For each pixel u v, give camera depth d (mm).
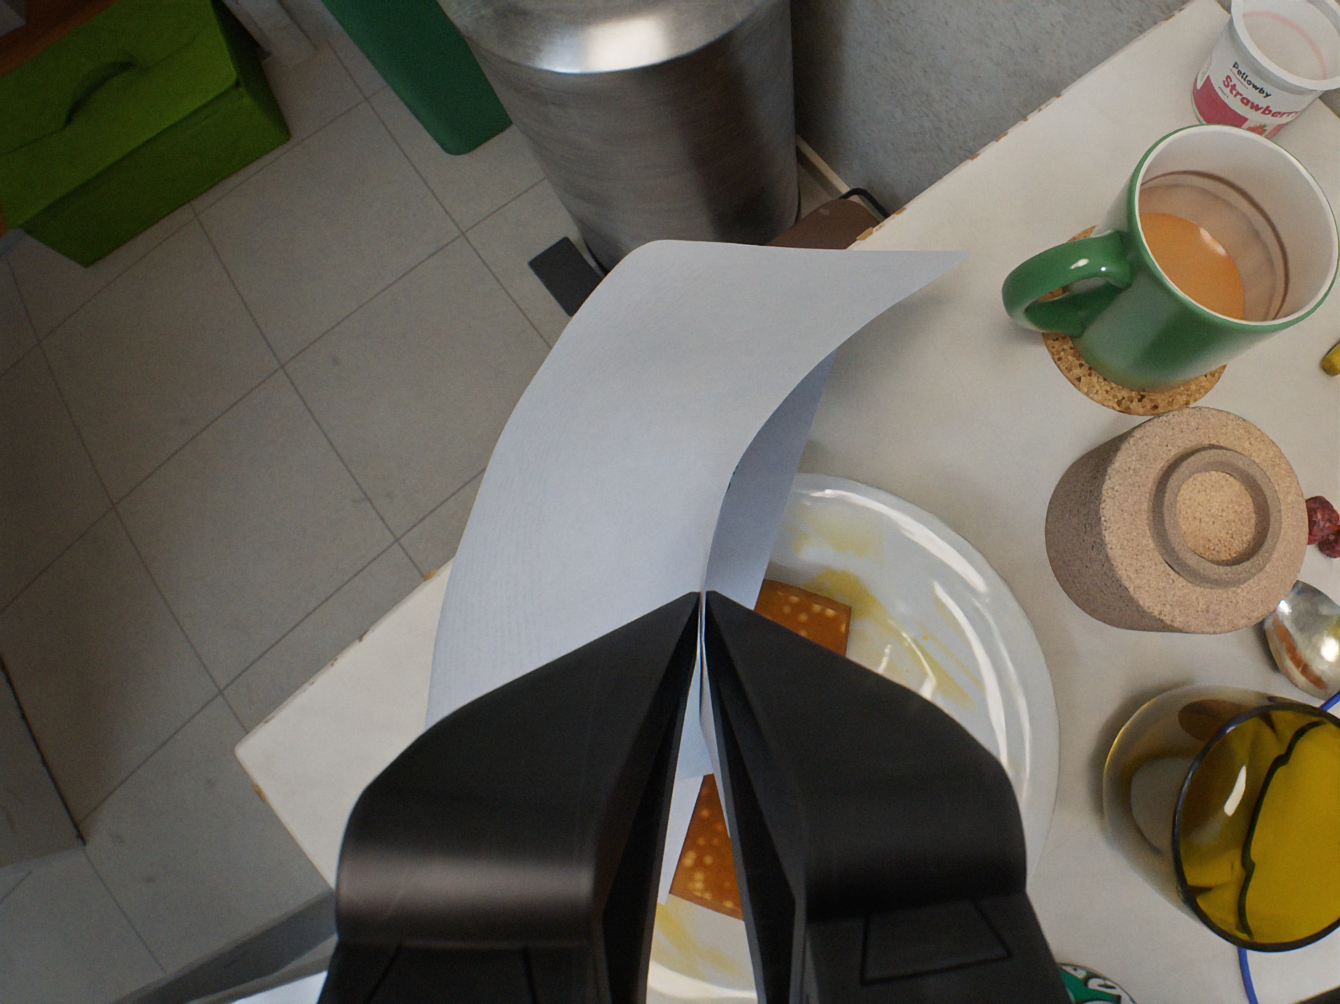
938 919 60
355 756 235
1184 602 252
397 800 51
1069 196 378
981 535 316
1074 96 398
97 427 805
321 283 947
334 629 824
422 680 250
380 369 935
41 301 823
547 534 176
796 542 286
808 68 960
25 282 822
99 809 666
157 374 849
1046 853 282
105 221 831
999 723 280
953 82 748
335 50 1051
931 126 835
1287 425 365
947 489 319
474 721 66
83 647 720
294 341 915
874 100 890
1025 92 677
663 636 101
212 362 876
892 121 892
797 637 104
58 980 572
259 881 703
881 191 1047
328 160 999
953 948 57
